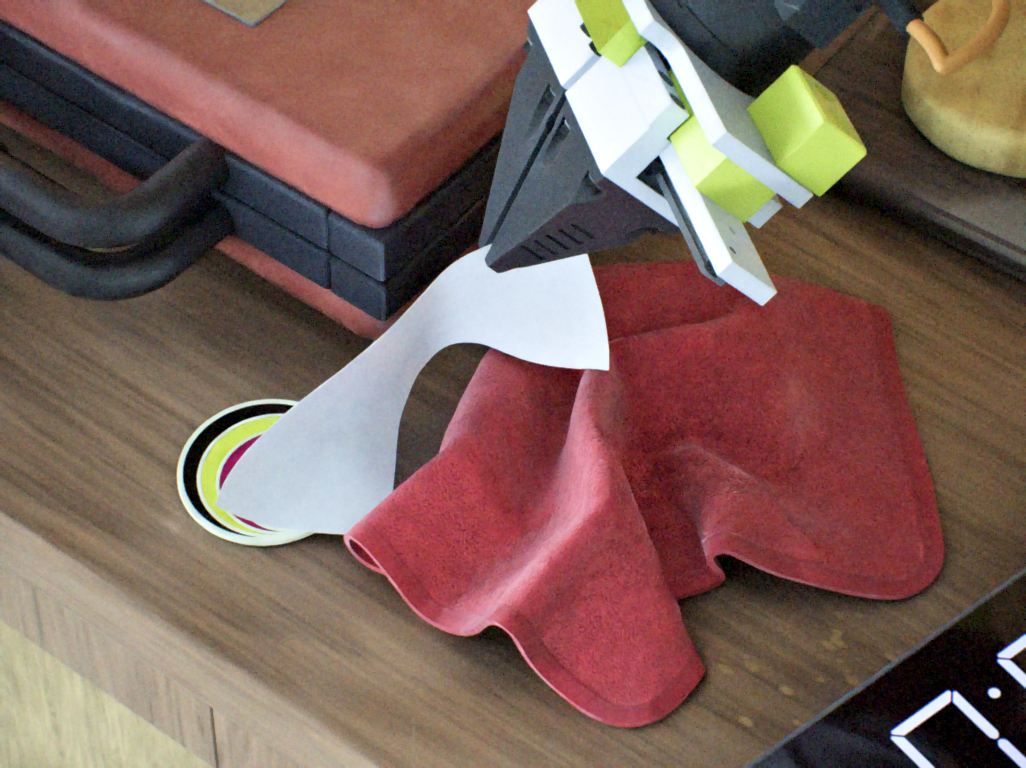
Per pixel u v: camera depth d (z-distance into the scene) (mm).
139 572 964
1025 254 1048
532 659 926
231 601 956
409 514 955
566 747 920
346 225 976
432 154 972
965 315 1047
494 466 969
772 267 1062
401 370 998
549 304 970
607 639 936
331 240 986
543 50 937
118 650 1012
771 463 991
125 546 971
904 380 1026
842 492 987
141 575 963
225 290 1050
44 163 1092
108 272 993
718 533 952
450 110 981
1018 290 1056
